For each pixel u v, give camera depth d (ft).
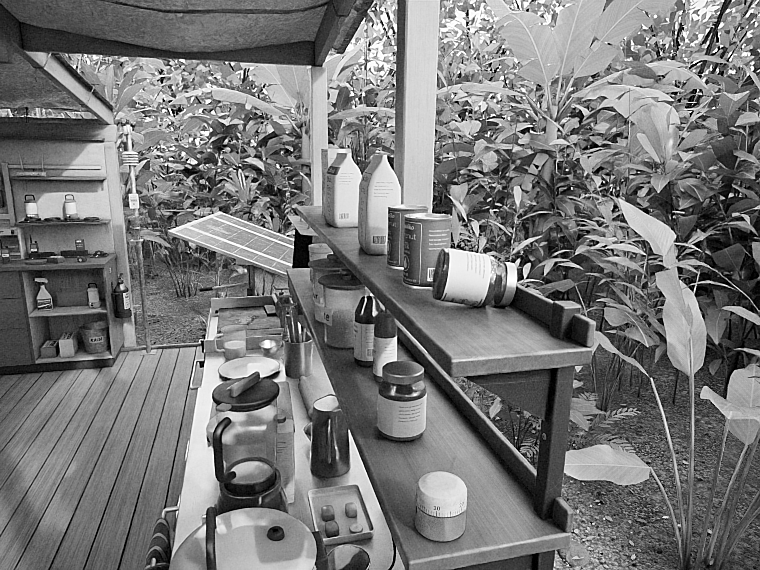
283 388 6.865
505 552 2.124
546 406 2.169
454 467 2.628
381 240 3.650
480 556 2.097
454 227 14.393
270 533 3.204
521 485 2.494
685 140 15.563
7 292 13.876
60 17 8.466
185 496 4.811
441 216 2.900
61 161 14.717
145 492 9.667
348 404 3.260
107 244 15.494
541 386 2.140
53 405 12.837
